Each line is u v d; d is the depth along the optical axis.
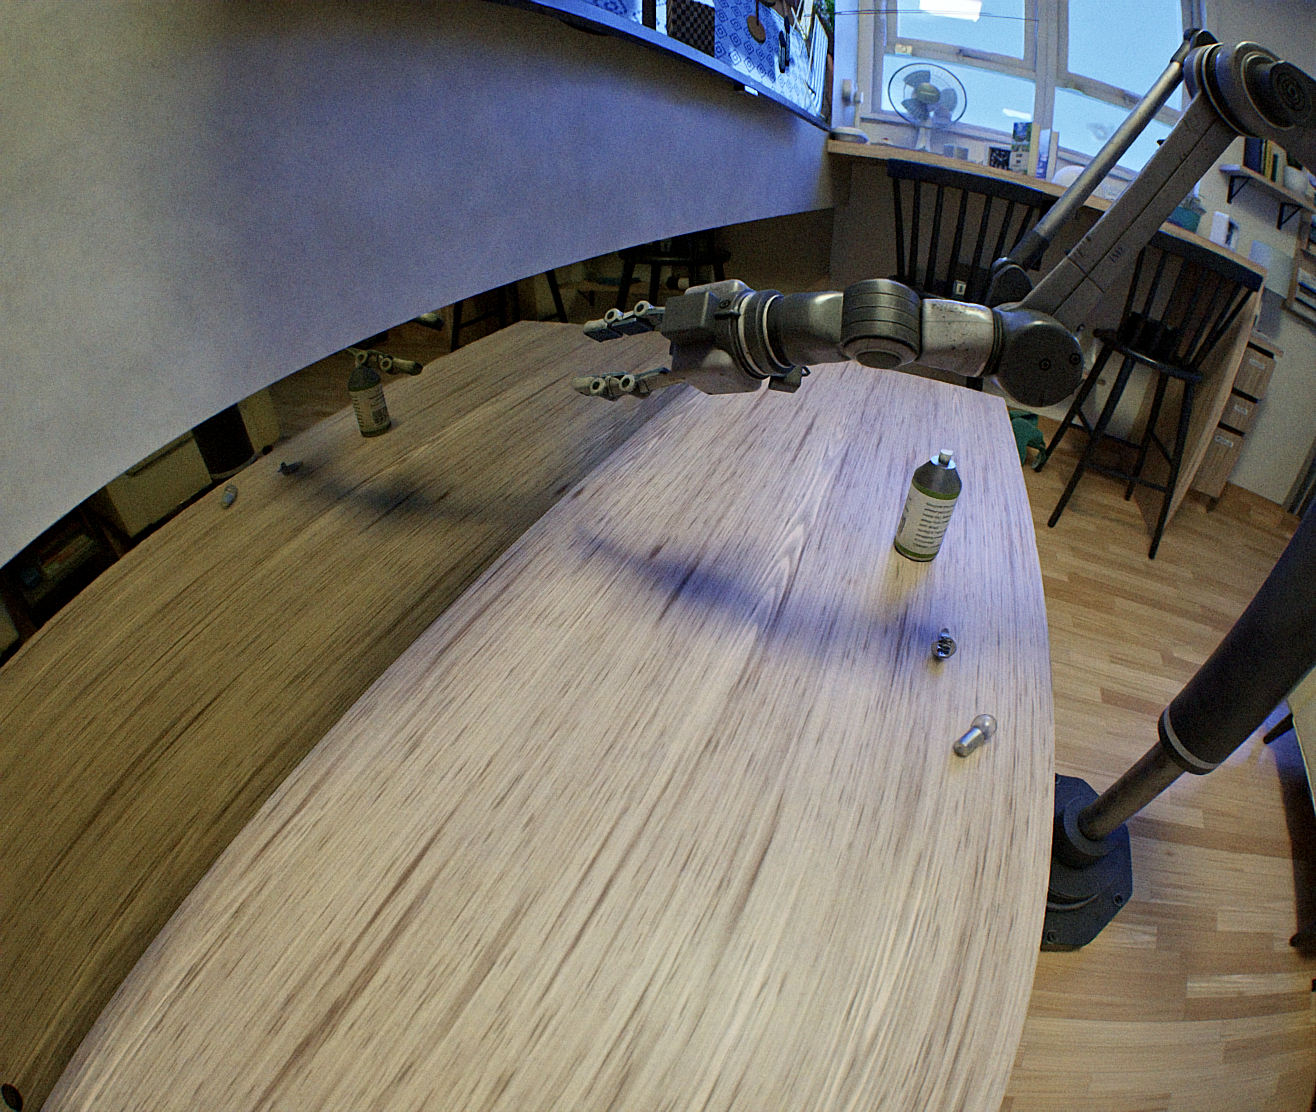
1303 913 0.512
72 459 0.164
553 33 0.314
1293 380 1.301
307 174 0.219
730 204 0.778
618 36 0.314
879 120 1.550
